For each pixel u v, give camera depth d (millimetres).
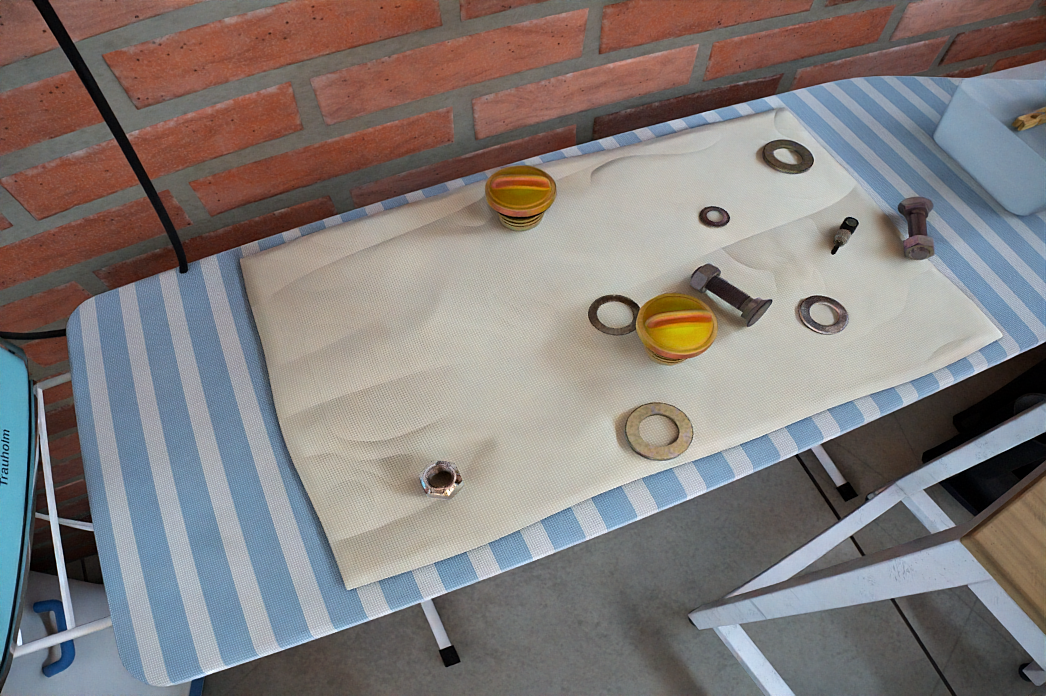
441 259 506
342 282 499
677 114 711
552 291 488
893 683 1074
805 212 519
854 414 433
